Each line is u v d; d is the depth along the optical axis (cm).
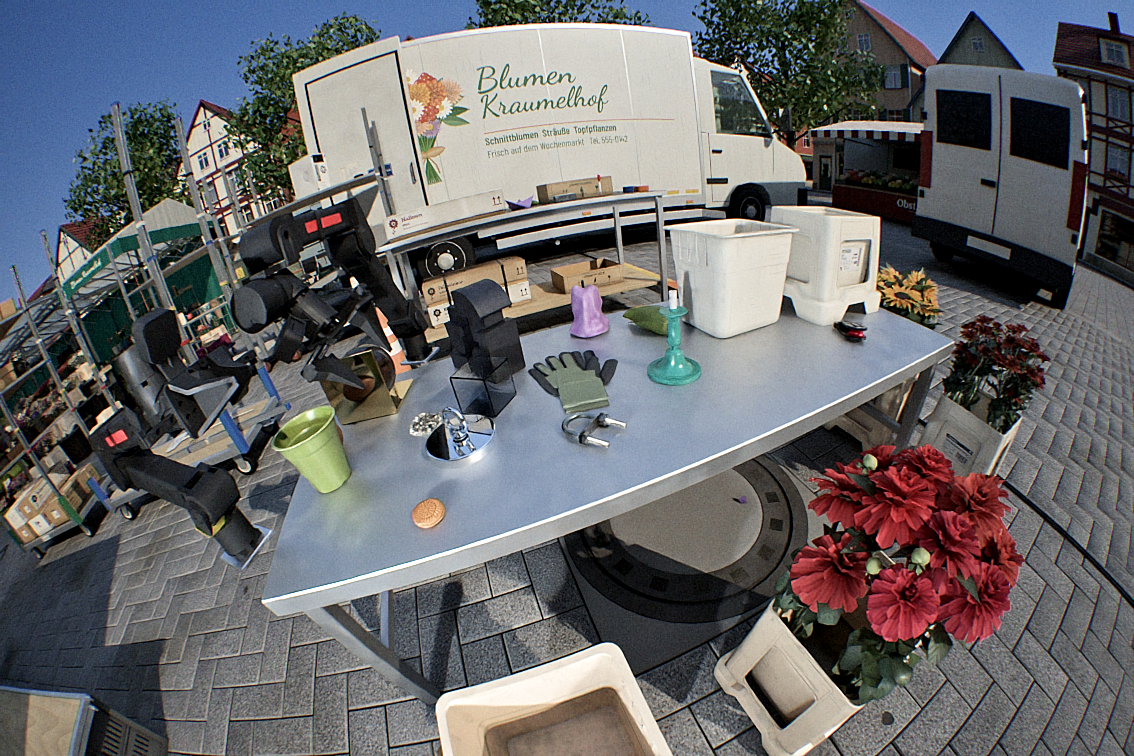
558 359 77.6
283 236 37.3
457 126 297.0
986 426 65.1
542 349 85.5
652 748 34.0
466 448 55.3
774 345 72.8
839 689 36.4
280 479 146.9
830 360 65.1
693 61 316.2
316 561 41.9
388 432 65.9
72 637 59.1
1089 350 129.0
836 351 67.7
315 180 233.5
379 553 42.5
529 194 357.2
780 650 45.9
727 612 78.6
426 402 73.1
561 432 58.4
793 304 84.4
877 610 27.7
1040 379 50.5
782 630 44.8
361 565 41.0
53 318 305.1
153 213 300.0
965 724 37.2
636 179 381.6
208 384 24.4
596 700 52.1
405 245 166.6
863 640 30.1
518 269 209.7
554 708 49.0
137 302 458.3
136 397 24.5
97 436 30.1
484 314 67.2
